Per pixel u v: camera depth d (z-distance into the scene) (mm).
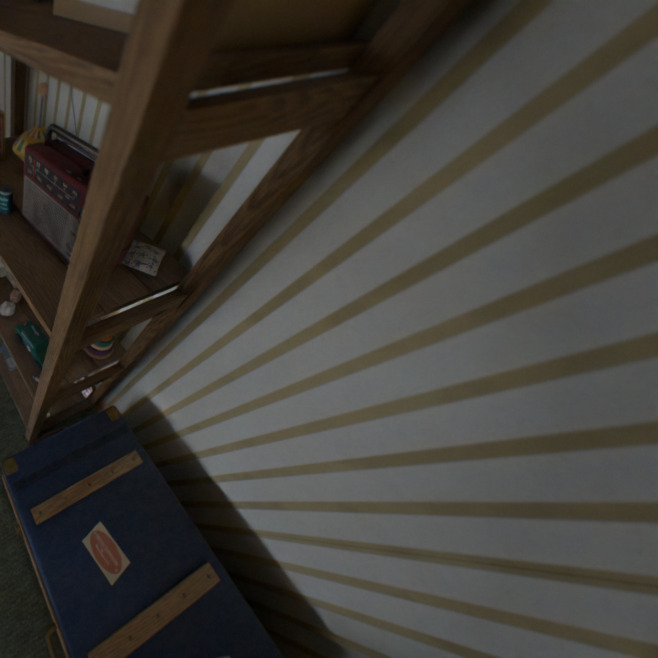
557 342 254
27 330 807
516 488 301
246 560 715
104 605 565
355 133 319
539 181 238
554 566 296
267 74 234
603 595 276
